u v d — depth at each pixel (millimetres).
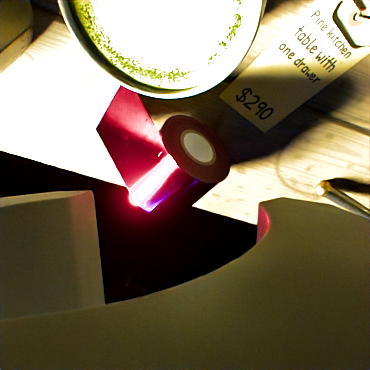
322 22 176
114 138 240
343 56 189
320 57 191
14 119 264
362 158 251
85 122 256
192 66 136
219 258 2043
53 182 1611
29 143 285
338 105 216
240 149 259
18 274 63
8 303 61
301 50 189
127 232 1796
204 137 232
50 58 215
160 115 242
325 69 197
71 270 79
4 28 165
